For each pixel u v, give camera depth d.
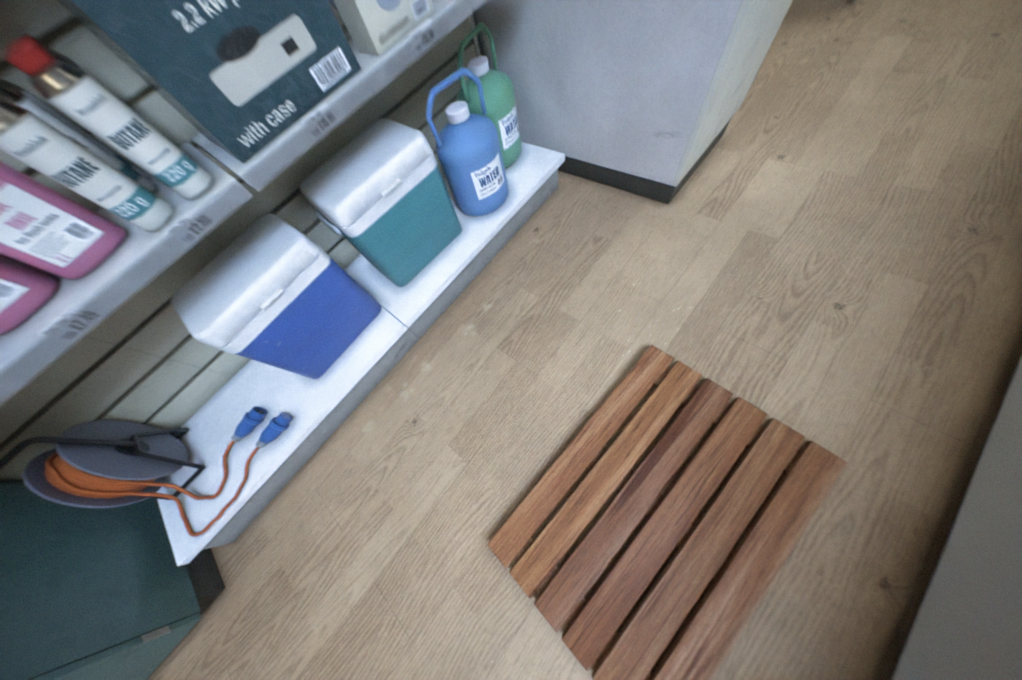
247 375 1.016
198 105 0.467
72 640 0.604
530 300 1.048
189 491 0.846
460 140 0.852
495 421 0.896
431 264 1.029
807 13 1.341
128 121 0.430
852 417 0.697
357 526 0.863
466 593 0.732
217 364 0.974
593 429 0.784
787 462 0.660
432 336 1.084
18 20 0.473
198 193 0.521
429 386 1.000
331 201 0.726
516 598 0.705
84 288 0.488
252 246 0.725
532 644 0.663
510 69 1.068
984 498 0.545
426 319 1.061
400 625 0.737
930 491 0.616
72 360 0.720
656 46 0.757
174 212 0.521
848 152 0.994
